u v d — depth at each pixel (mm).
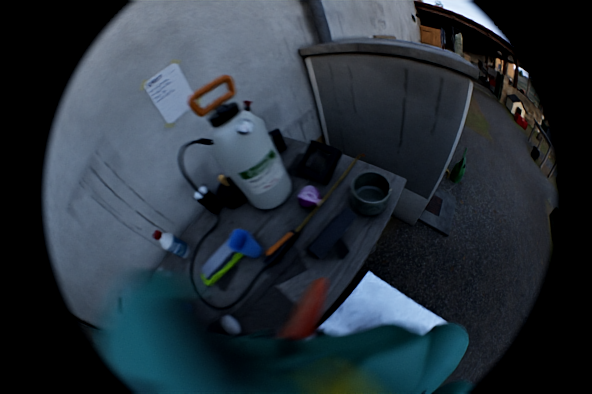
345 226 346
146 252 514
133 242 449
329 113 953
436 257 955
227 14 323
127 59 165
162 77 323
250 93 638
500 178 972
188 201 637
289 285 409
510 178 875
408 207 1062
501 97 1611
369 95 673
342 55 579
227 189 619
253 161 410
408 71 438
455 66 257
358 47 481
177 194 582
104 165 270
